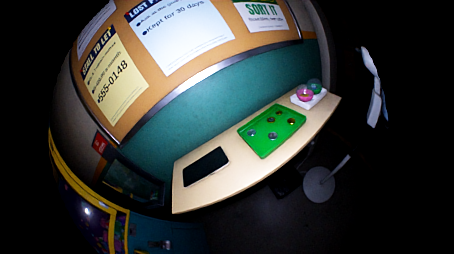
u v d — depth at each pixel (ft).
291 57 0.748
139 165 1.004
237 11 0.394
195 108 0.850
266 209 2.247
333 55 0.572
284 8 0.317
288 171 2.231
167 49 0.487
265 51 0.640
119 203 1.528
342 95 2.673
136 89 0.565
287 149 0.567
